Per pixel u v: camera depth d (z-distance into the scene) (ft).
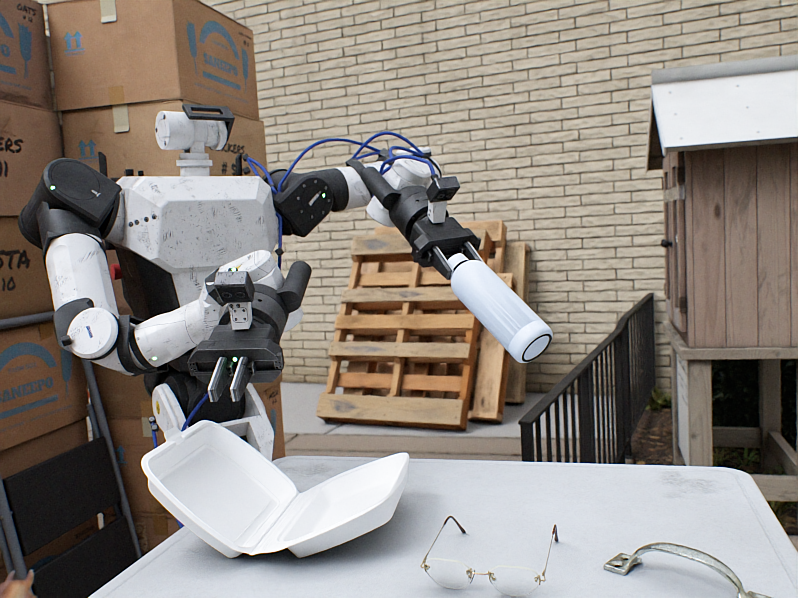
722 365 11.219
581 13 14.702
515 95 15.432
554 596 2.447
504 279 14.333
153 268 4.141
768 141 7.569
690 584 2.478
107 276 3.897
